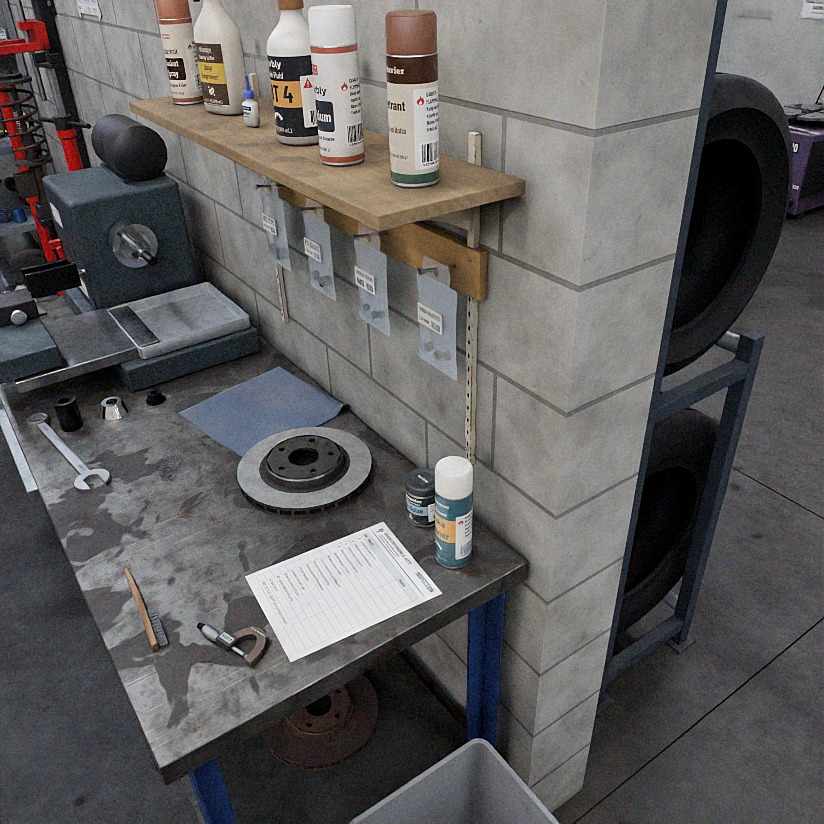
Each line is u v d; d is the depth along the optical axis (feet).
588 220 3.126
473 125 3.501
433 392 4.659
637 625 7.573
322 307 5.616
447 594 4.171
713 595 7.874
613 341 3.608
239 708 3.591
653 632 7.050
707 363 12.001
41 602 8.081
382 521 4.704
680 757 6.349
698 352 5.468
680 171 3.334
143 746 6.594
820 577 8.033
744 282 5.490
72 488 5.082
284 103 3.798
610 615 4.956
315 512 4.761
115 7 7.334
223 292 7.485
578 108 2.946
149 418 5.797
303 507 4.715
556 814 5.975
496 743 5.312
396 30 2.882
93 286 6.662
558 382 3.620
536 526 4.202
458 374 4.347
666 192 3.342
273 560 4.440
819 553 8.338
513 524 4.398
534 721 5.017
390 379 5.086
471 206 3.155
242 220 6.387
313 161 3.640
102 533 4.686
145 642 3.947
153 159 6.628
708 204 5.803
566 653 4.826
